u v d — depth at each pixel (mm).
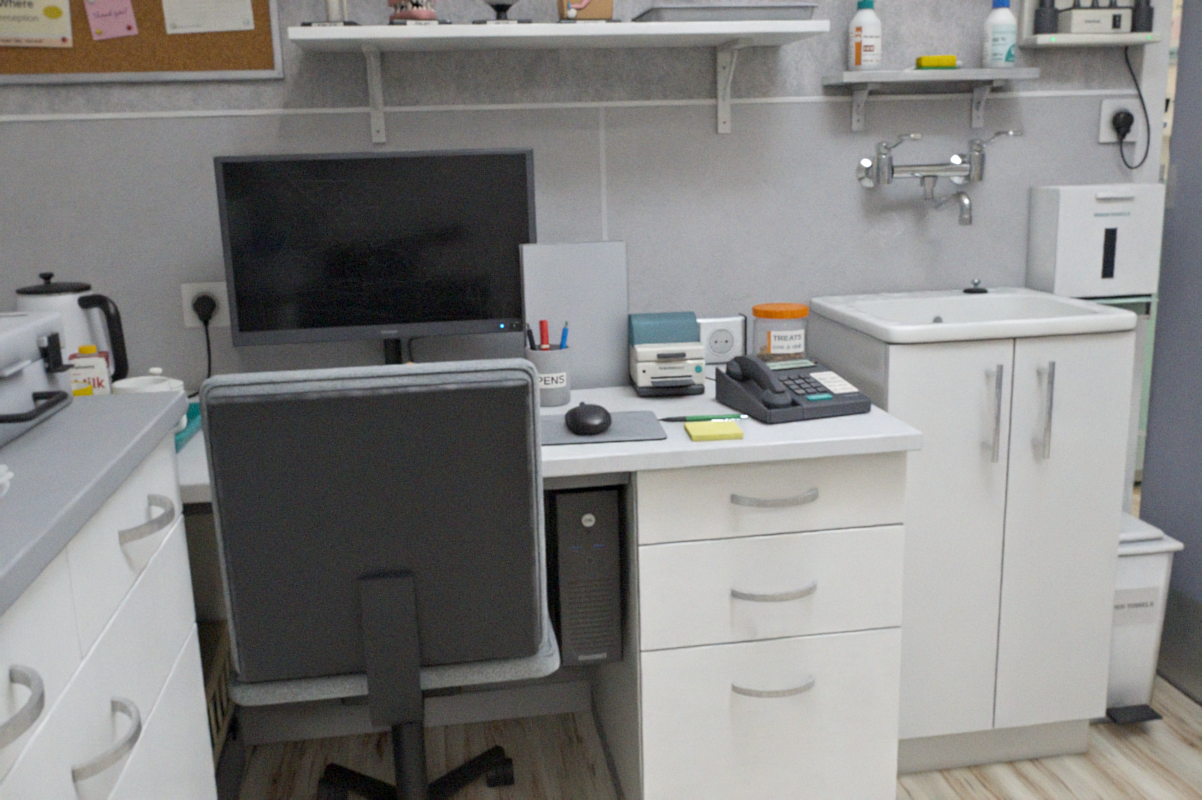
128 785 1124
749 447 1601
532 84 2070
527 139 2086
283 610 1460
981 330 1850
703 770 1746
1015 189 2257
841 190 2201
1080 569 1994
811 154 2176
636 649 1713
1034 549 1971
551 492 1746
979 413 1896
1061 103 2233
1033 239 2262
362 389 1393
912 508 1916
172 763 1301
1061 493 1955
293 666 1487
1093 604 2015
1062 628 2015
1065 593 2000
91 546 1055
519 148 1923
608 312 1976
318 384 1405
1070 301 2062
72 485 998
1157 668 2430
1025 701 2037
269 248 1893
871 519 1696
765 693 1692
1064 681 2041
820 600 1712
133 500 1207
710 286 2202
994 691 2029
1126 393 1931
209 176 2013
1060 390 1911
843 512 1686
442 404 1409
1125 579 2164
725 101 2113
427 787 1836
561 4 1892
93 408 1309
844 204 2208
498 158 1920
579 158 2108
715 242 2185
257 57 1976
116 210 2001
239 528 1417
